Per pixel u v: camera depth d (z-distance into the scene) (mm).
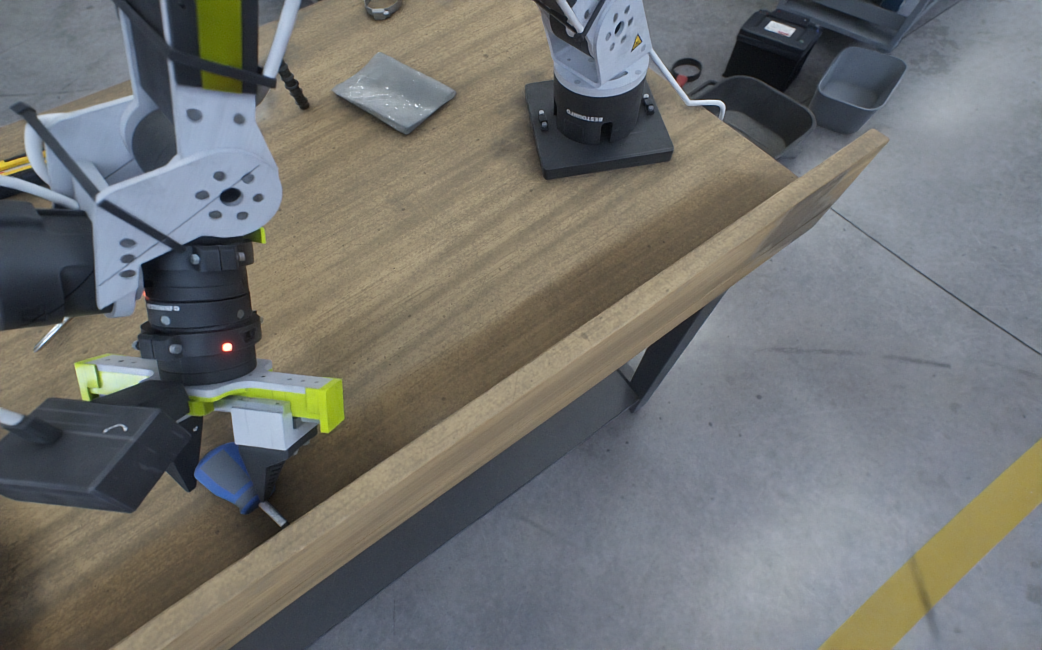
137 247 231
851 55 1645
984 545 1048
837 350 1266
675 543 1083
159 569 343
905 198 1472
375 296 436
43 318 232
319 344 417
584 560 1080
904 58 1749
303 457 373
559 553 1090
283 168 519
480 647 1018
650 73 549
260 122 556
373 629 1046
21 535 361
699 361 1278
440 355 405
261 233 304
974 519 1070
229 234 260
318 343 418
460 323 417
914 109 1635
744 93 1632
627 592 1046
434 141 522
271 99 573
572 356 311
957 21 1813
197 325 279
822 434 1171
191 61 195
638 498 1132
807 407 1203
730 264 378
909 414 1179
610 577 1061
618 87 421
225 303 287
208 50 197
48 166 241
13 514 369
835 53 1790
